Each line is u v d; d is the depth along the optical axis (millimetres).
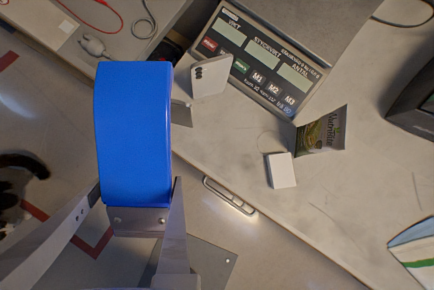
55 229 139
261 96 519
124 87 178
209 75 440
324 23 479
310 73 492
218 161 534
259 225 1396
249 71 514
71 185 1385
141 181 191
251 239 1383
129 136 182
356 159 546
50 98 1449
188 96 551
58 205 1367
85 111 1447
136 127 181
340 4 486
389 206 535
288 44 493
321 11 482
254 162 536
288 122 533
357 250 519
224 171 531
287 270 1367
